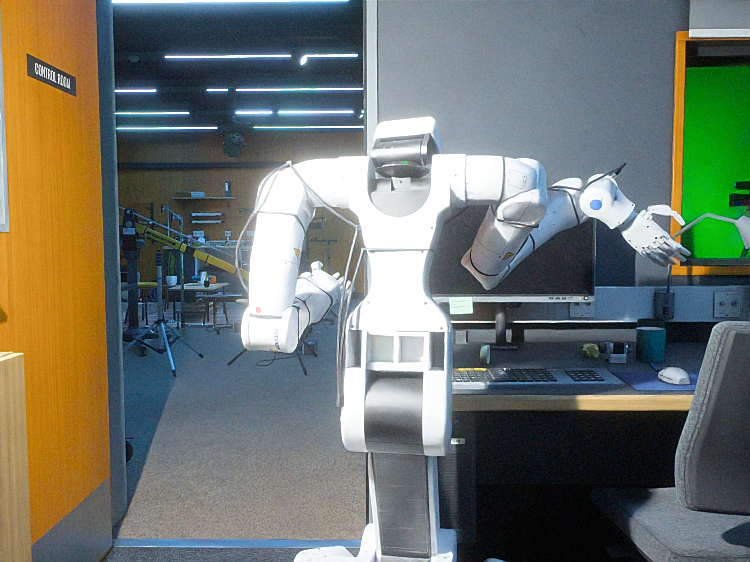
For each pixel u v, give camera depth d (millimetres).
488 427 2319
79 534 2209
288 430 3959
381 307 1317
